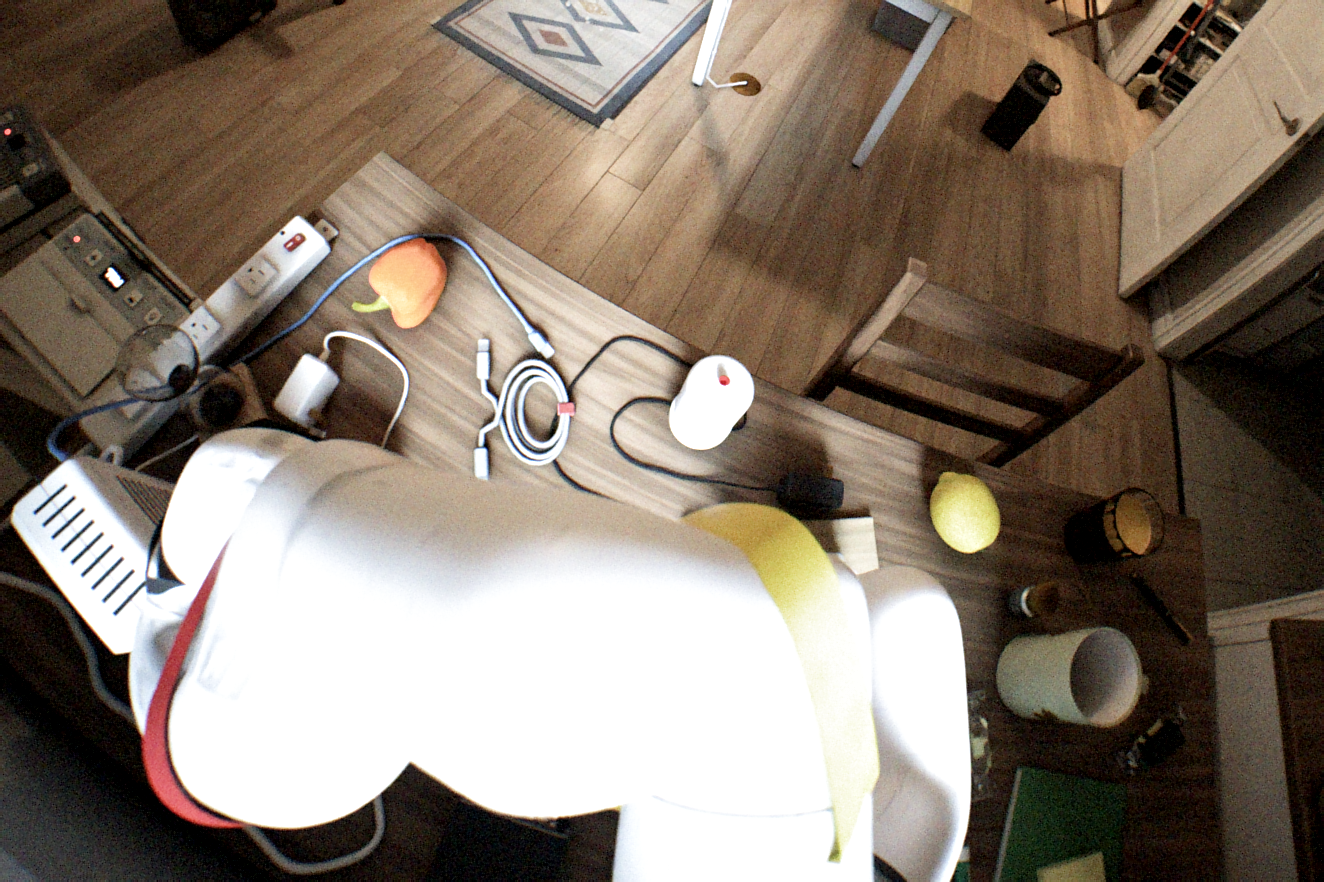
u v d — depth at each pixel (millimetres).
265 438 149
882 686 212
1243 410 1754
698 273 1456
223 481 123
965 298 682
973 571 499
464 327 496
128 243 457
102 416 229
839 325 1505
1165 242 1894
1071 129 2779
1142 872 258
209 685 64
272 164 1067
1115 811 300
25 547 155
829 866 75
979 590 482
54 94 786
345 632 69
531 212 1368
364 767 73
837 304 1554
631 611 83
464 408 438
